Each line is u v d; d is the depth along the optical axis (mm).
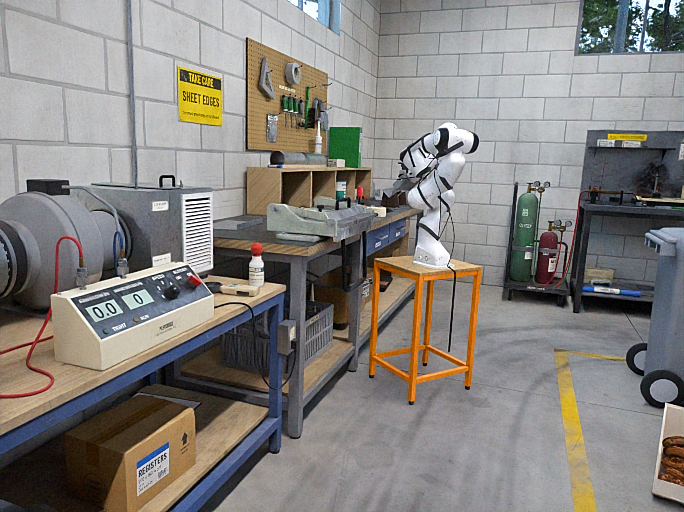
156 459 1509
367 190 4523
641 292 4296
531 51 4647
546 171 4767
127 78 2037
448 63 4907
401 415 2436
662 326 2662
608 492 1914
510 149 4844
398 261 2672
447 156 2385
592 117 4565
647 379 2599
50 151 1746
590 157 4602
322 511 1754
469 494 1873
